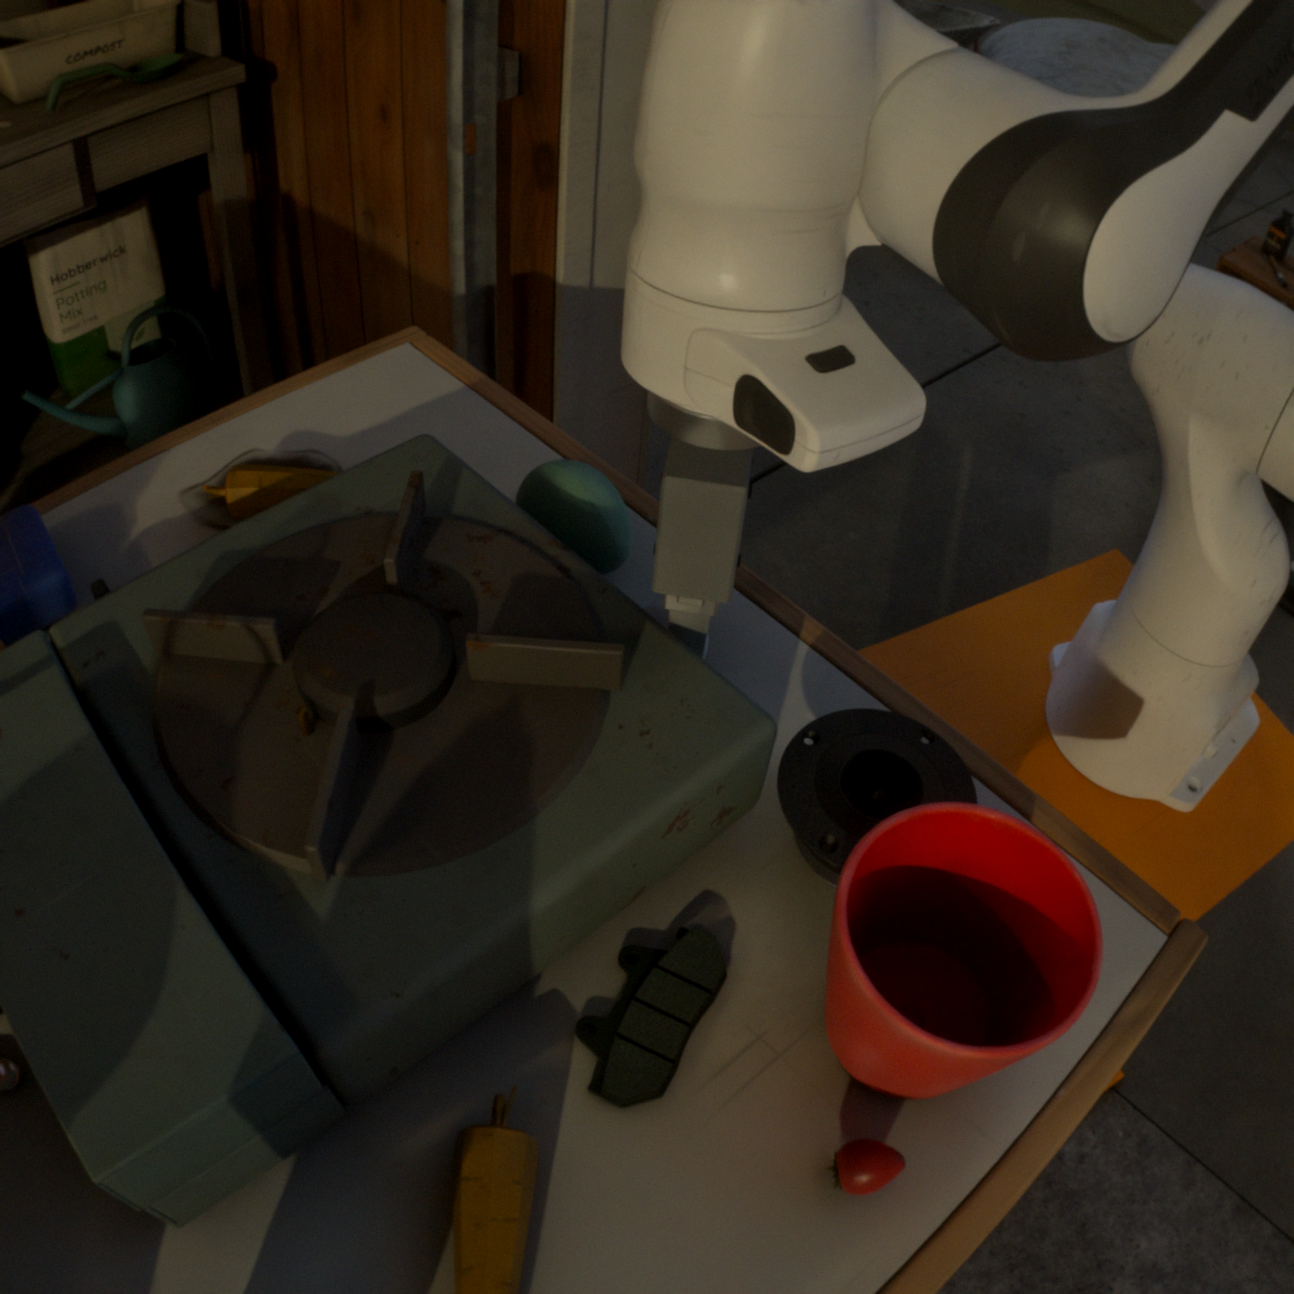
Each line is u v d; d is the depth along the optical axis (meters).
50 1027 0.308
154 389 1.571
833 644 0.590
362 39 1.139
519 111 1.000
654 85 0.336
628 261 0.398
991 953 0.433
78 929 0.336
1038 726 0.813
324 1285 0.341
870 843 0.390
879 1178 0.369
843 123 0.332
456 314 1.097
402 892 0.382
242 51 1.271
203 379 1.694
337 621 0.448
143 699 0.432
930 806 0.402
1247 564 0.618
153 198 1.726
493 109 0.956
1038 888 0.400
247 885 0.377
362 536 0.507
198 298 2.003
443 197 1.182
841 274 0.390
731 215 0.350
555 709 0.443
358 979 0.356
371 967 0.360
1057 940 0.390
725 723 0.448
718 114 0.325
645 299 0.391
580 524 0.571
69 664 0.443
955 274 0.346
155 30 1.231
